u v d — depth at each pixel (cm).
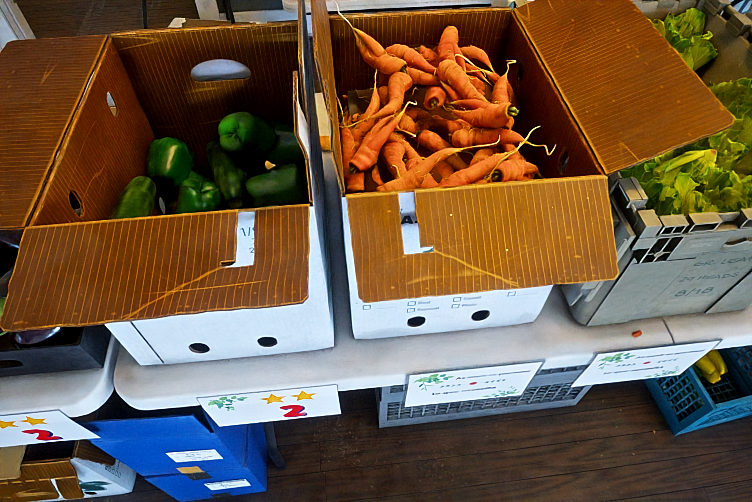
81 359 75.1
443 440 143.5
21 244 49.9
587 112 62.7
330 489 135.3
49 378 77.0
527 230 54.6
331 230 95.7
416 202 54.3
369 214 53.8
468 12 80.1
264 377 77.4
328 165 106.8
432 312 76.7
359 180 69.6
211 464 109.1
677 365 88.7
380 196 54.2
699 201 63.8
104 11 297.2
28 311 46.0
